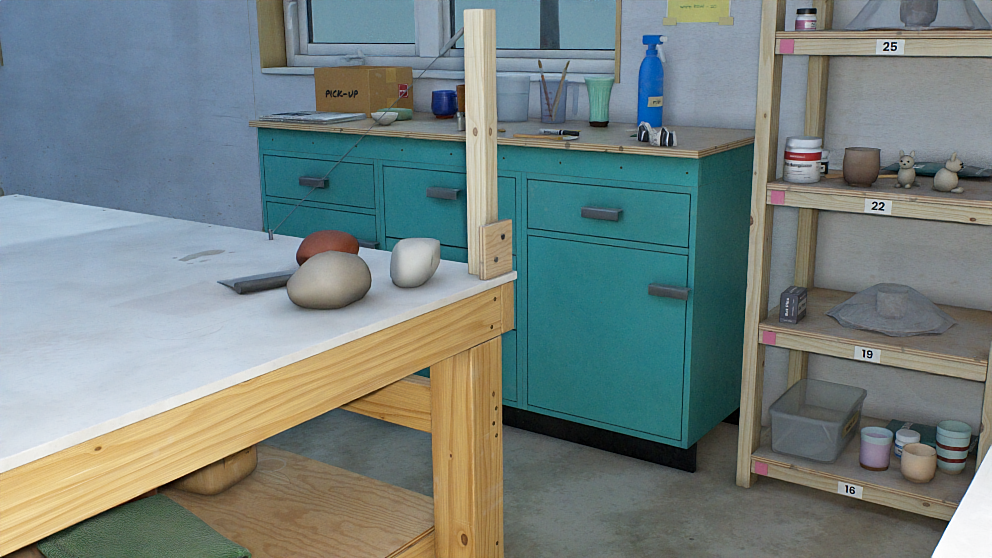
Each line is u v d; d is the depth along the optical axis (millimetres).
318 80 3508
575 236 2763
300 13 4044
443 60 3653
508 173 2844
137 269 1765
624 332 2740
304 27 4048
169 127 4420
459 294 1597
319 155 3246
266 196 3429
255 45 4011
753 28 2867
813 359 2978
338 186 3228
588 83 3014
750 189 2829
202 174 4362
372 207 3164
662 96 3013
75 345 1351
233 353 1311
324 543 1732
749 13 2865
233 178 4254
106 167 4743
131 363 1277
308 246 1706
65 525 1072
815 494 2663
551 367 2904
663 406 2720
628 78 3121
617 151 2602
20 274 1739
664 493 2678
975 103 2585
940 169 2338
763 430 3079
